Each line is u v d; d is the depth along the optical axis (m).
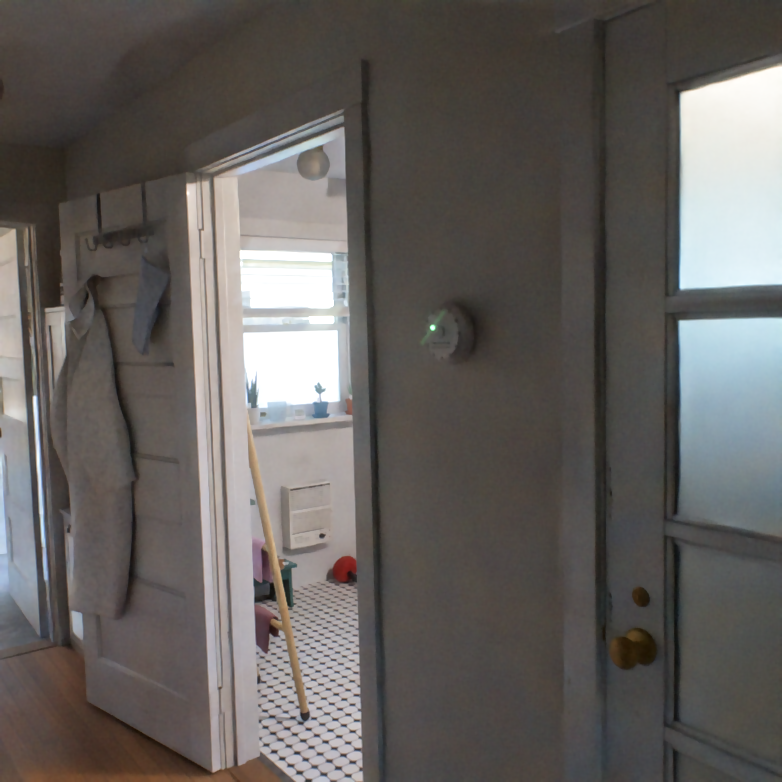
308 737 2.993
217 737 2.755
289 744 2.945
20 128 3.438
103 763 2.846
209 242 2.650
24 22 2.276
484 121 1.566
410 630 1.874
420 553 1.823
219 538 2.726
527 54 1.466
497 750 1.660
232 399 2.729
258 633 3.205
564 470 1.441
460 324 1.609
